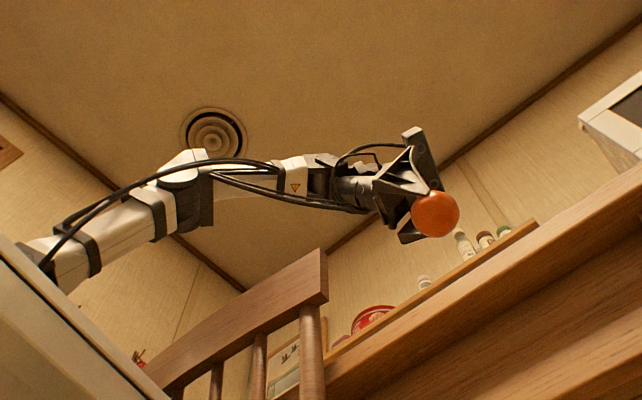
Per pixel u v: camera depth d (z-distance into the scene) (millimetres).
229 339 595
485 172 1849
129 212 661
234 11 1813
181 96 1964
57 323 384
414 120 2010
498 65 1904
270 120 2011
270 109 1989
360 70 1914
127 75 1925
